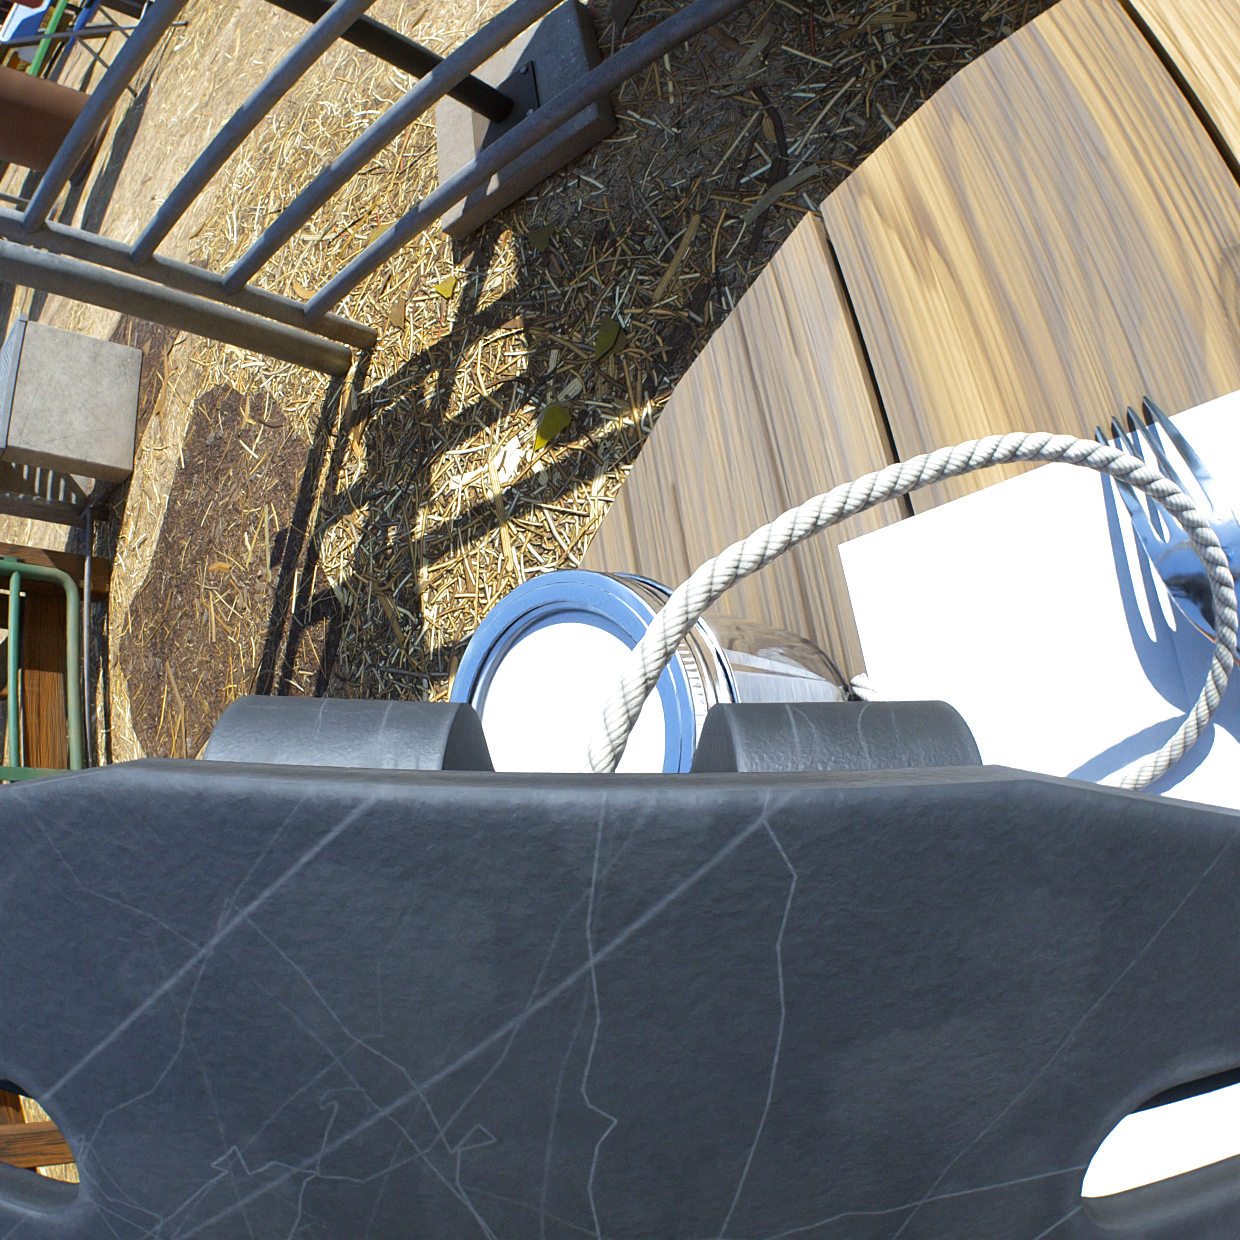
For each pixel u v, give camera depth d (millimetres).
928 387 246
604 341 1180
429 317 1436
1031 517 224
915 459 149
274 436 1718
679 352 1102
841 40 991
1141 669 201
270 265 1865
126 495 2269
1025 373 228
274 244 1211
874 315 258
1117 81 210
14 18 2668
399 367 1470
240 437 1820
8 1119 1642
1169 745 188
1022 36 230
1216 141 201
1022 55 230
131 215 2767
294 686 1561
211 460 1904
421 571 1365
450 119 1408
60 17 3946
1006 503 228
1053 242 224
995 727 224
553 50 1263
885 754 67
